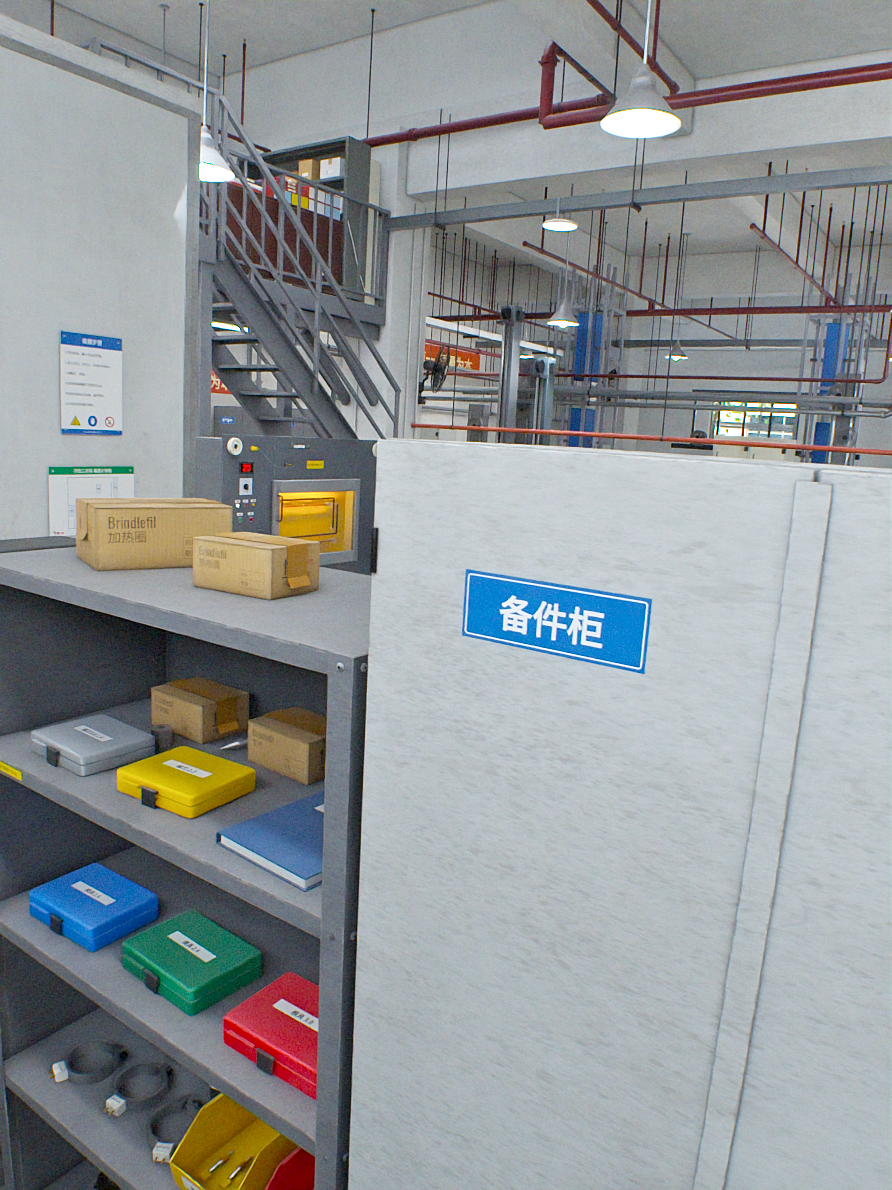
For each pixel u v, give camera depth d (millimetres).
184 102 2643
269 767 1512
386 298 8255
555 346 10831
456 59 7665
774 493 688
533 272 14002
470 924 921
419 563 902
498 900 896
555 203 6978
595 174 7177
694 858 765
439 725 913
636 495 756
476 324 14392
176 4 7711
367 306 8042
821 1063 719
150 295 2660
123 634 1785
